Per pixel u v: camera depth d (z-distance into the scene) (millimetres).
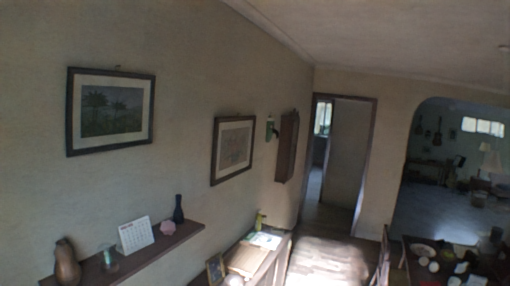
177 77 1275
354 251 3611
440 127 7528
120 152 1021
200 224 1335
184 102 1360
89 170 889
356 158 5141
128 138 1041
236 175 2003
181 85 1314
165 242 1118
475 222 4622
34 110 660
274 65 2456
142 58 1045
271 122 2493
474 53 1800
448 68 2618
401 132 3649
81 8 733
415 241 2389
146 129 1129
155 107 1171
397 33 1840
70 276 693
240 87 1906
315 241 3874
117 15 878
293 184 3852
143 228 1064
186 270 1584
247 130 2102
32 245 678
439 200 6055
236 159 2001
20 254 633
